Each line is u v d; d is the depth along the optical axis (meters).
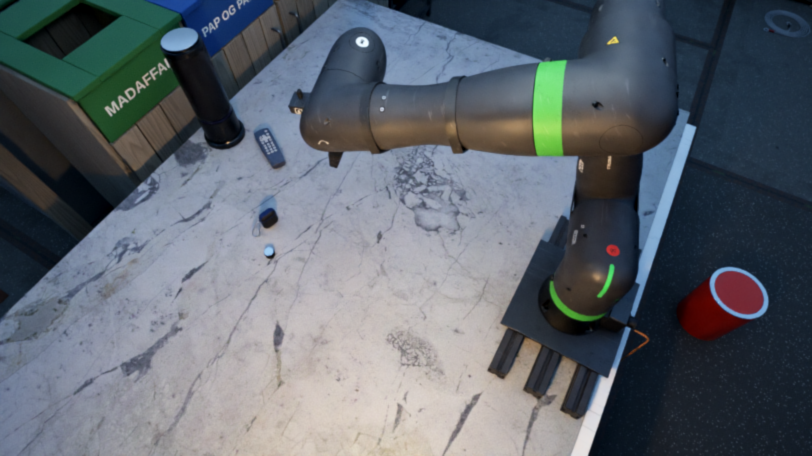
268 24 1.678
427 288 1.138
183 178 1.324
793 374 1.795
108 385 1.024
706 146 2.407
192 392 1.015
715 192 2.254
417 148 1.372
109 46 1.252
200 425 0.979
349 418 0.984
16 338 1.082
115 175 1.514
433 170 1.328
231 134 1.355
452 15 3.007
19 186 1.526
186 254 1.195
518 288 1.085
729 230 2.141
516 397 1.002
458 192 1.287
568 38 2.874
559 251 1.135
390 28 1.668
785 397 1.751
